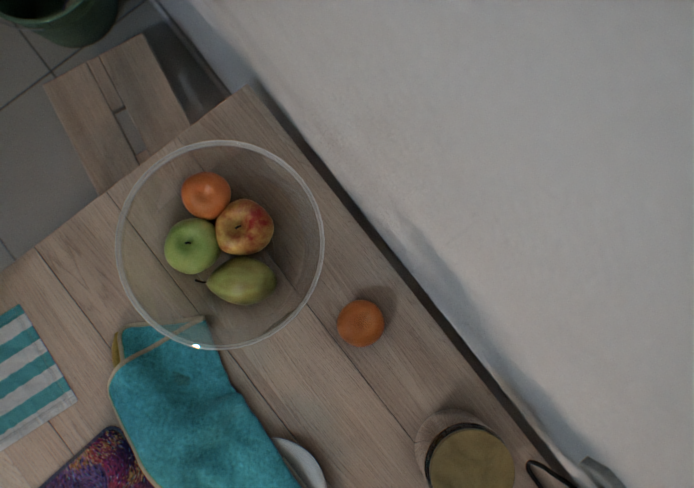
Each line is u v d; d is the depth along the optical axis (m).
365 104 0.541
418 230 0.718
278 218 1.015
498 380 0.980
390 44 0.388
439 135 0.425
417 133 0.466
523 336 0.618
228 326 1.003
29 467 0.988
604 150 0.256
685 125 0.203
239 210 0.945
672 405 0.387
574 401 0.616
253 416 0.985
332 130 0.763
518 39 0.256
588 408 0.585
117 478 0.985
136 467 0.986
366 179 0.788
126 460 0.987
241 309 1.005
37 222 1.771
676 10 0.174
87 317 1.006
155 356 0.991
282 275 1.009
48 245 1.012
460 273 0.676
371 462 0.989
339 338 1.002
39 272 1.009
